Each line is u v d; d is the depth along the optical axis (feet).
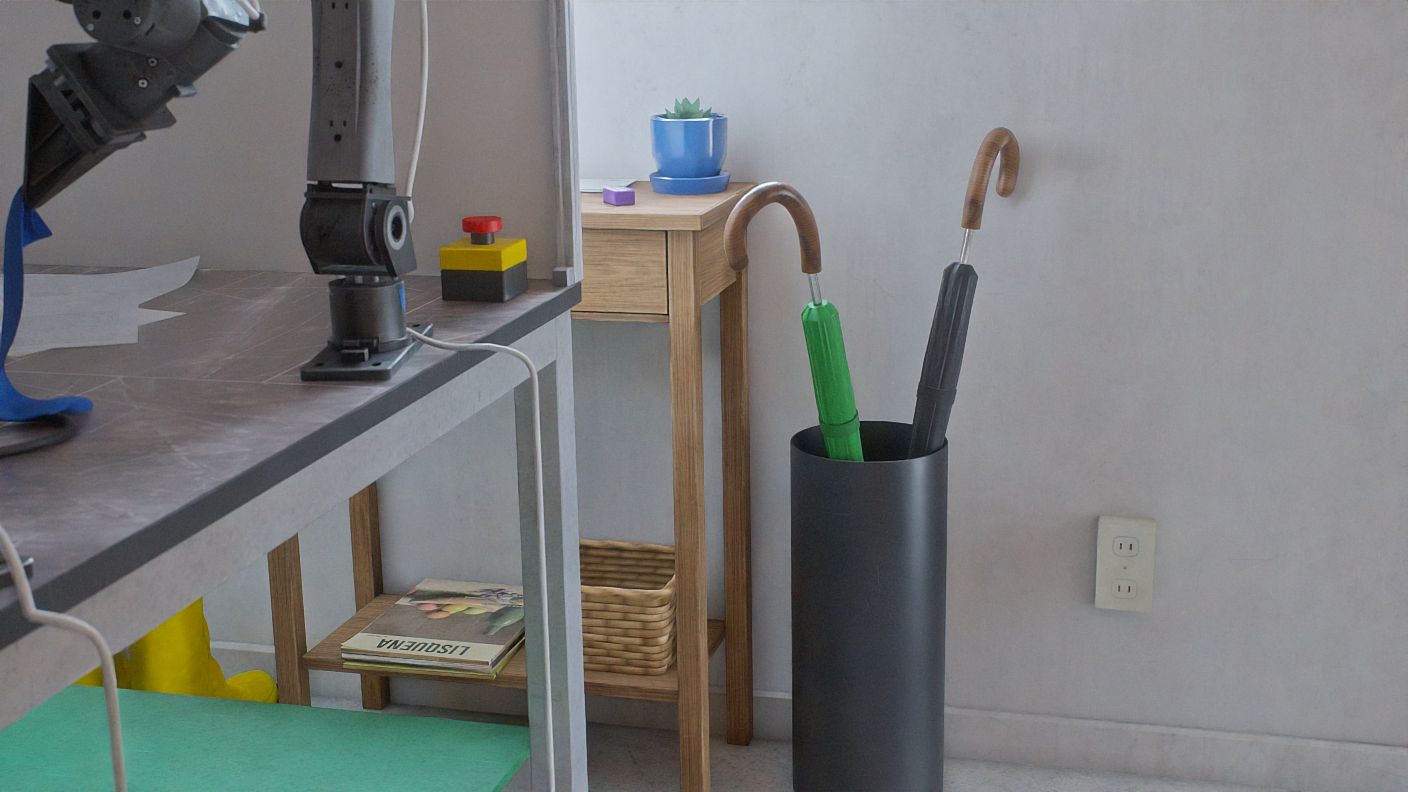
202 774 6.295
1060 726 7.915
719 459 8.077
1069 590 7.798
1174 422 7.508
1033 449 7.691
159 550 3.630
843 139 7.587
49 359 5.110
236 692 8.371
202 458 4.060
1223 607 7.640
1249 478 7.482
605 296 7.042
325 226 4.842
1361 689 7.570
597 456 8.229
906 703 7.385
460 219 6.259
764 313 7.859
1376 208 7.102
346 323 4.956
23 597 2.979
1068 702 7.921
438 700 8.712
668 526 8.220
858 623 7.280
